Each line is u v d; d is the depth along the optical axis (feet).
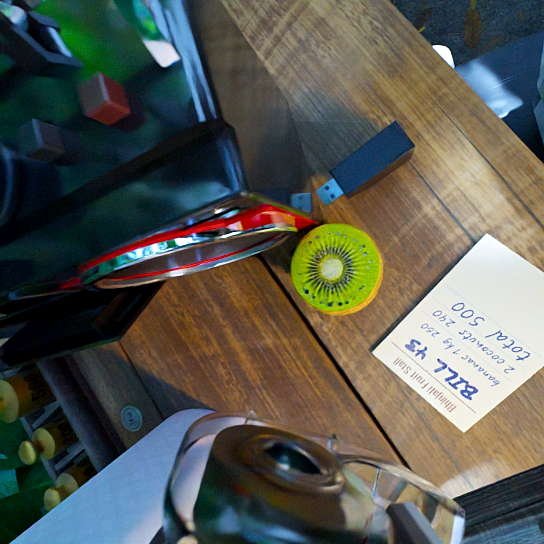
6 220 0.371
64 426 0.893
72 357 0.973
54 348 0.686
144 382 0.882
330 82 0.656
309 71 0.669
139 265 0.504
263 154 0.371
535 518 1.140
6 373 0.969
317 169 0.677
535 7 2.537
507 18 2.604
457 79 0.577
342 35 0.642
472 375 0.595
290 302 0.736
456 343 0.601
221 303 0.779
